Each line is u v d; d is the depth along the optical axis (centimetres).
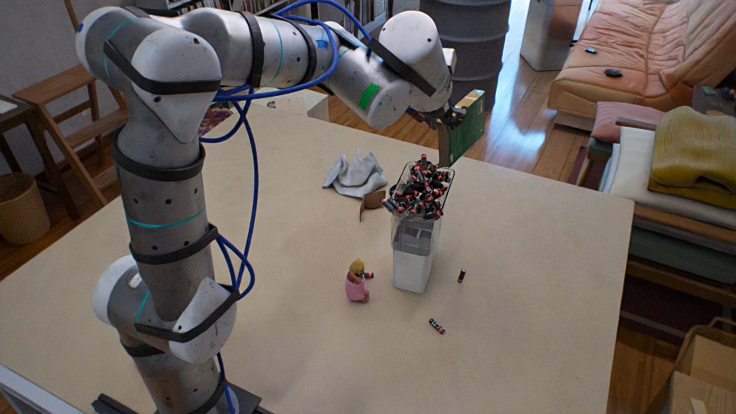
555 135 347.1
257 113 211.4
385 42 84.8
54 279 140.7
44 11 276.4
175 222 66.8
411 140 342.1
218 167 181.7
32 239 265.4
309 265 144.9
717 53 279.8
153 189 63.5
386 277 141.4
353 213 162.4
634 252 213.8
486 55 341.5
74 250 149.5
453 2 318.1
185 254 69.5
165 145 61.5
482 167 181.8
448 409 111.6
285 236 154.1
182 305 73.7
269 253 148.6
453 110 107.0
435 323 127.6
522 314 131.6
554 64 421.1
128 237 153.8
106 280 79.9
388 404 112.5
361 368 119.4
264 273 142.5
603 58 349.8
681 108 226.6
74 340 125.4
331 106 378.0
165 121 59.8
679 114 221.0
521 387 115.7
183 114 60.1
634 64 343.3
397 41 84.1
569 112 337.0
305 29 82.0
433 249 136.0
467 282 140.0
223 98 66.7
